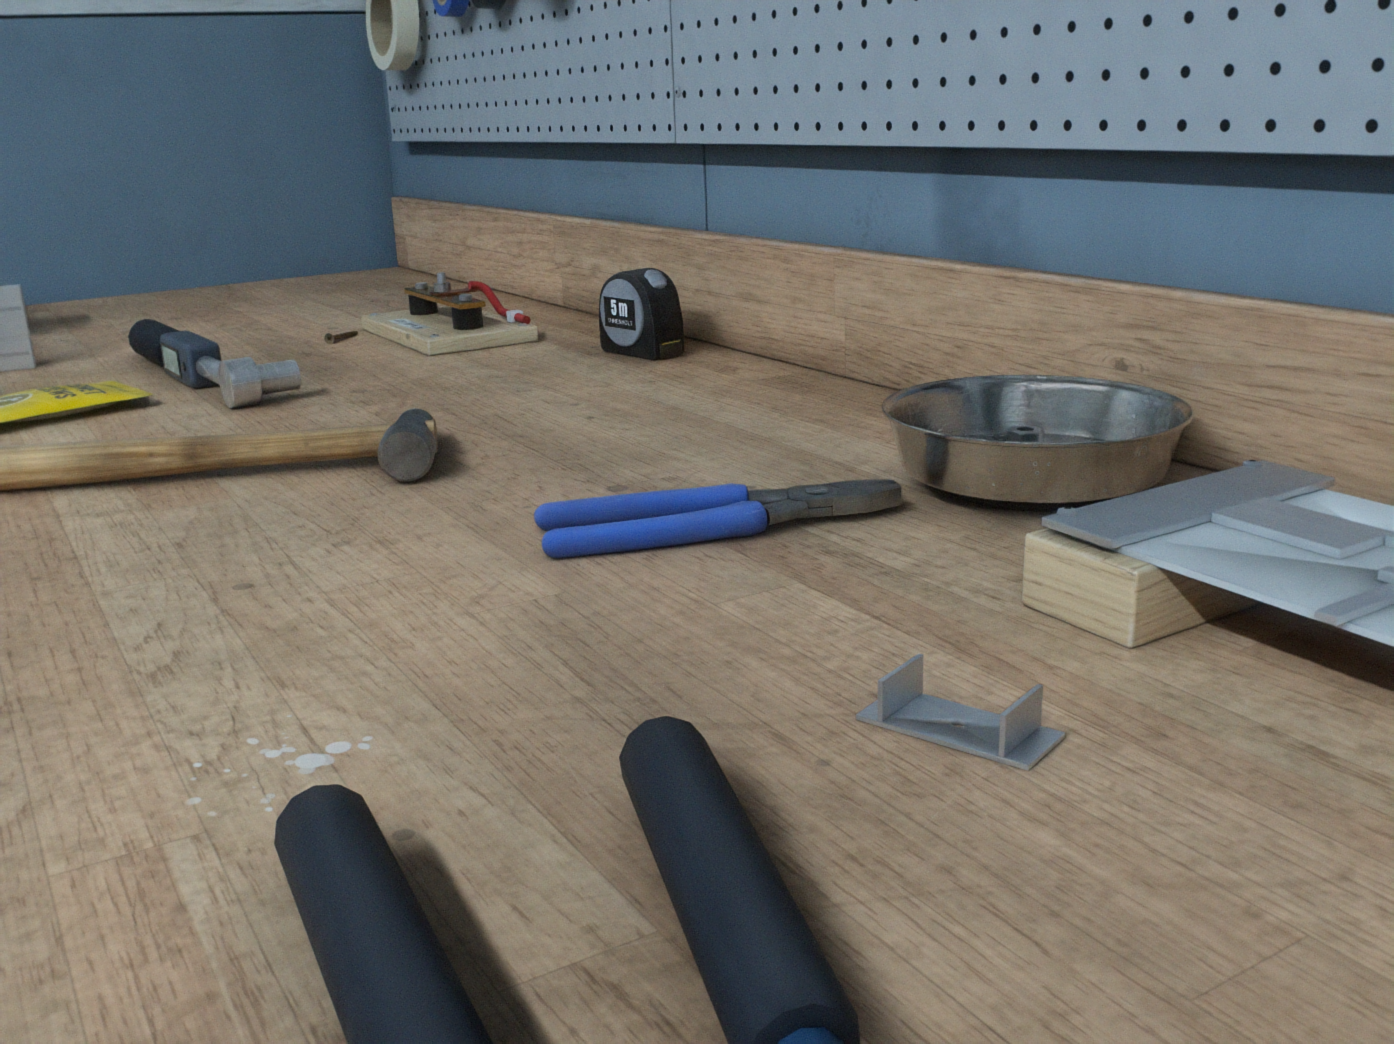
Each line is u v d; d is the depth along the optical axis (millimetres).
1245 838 345
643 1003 291
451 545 605
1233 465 662
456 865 348
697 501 623
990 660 461
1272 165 632
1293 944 302
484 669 470
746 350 1034
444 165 1566
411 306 1204
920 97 802
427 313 1204
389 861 310
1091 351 729
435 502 673
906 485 671
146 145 1576
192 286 1644
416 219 1626
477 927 321
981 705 427
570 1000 293
